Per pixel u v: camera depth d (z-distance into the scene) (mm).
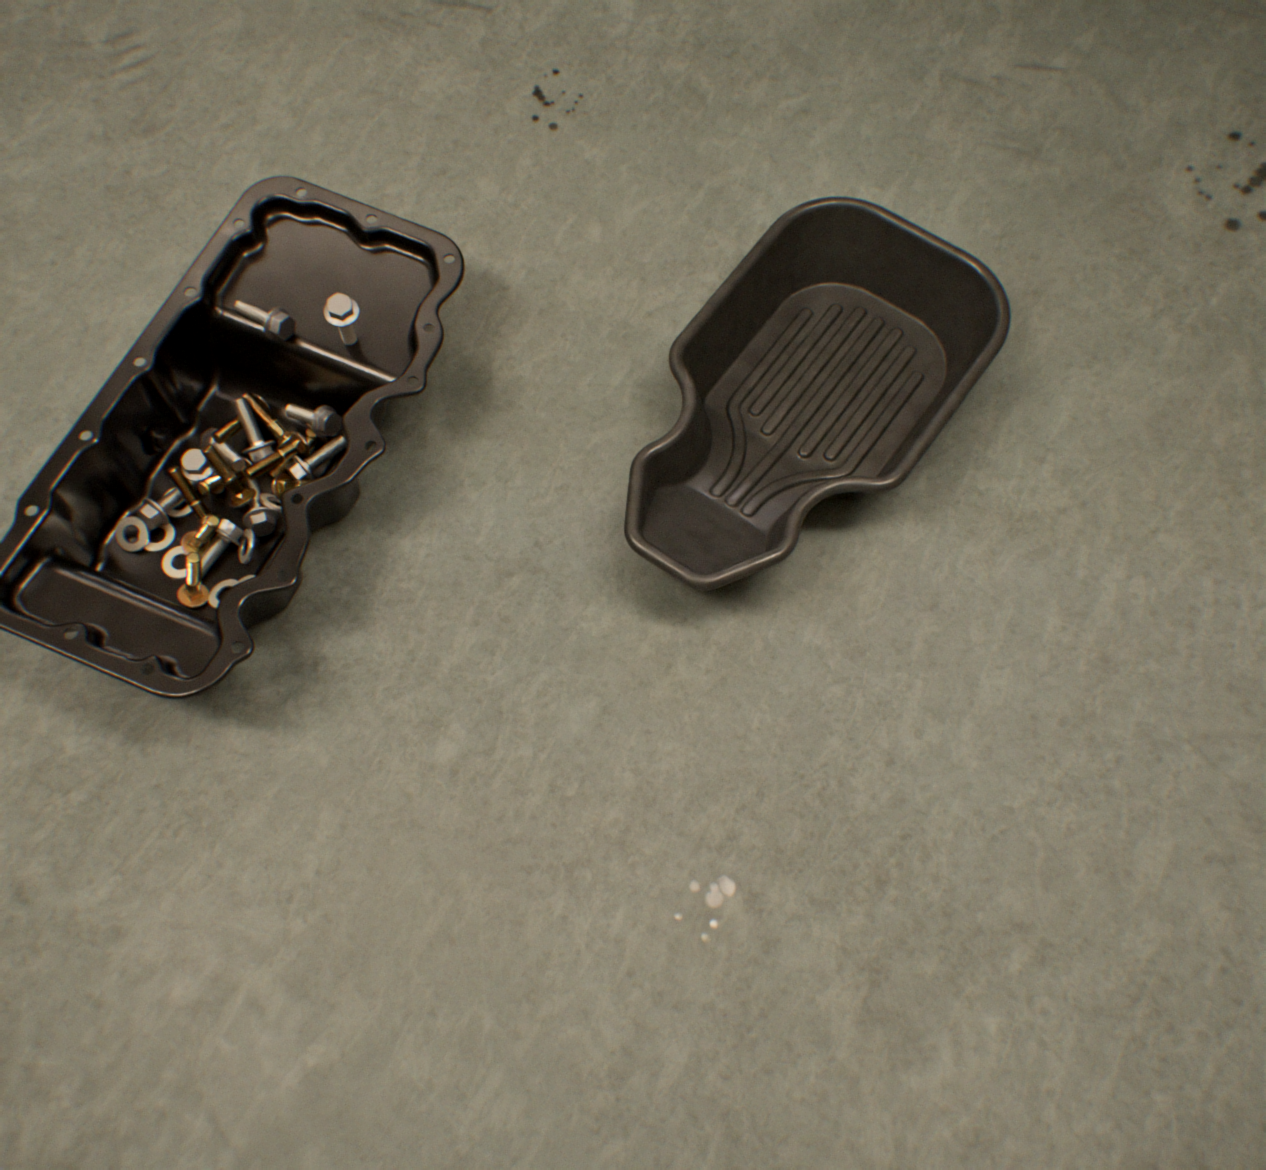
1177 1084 908
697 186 1226
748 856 967
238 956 936
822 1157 886
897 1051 913
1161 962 941
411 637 1037
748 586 1057
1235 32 1304
